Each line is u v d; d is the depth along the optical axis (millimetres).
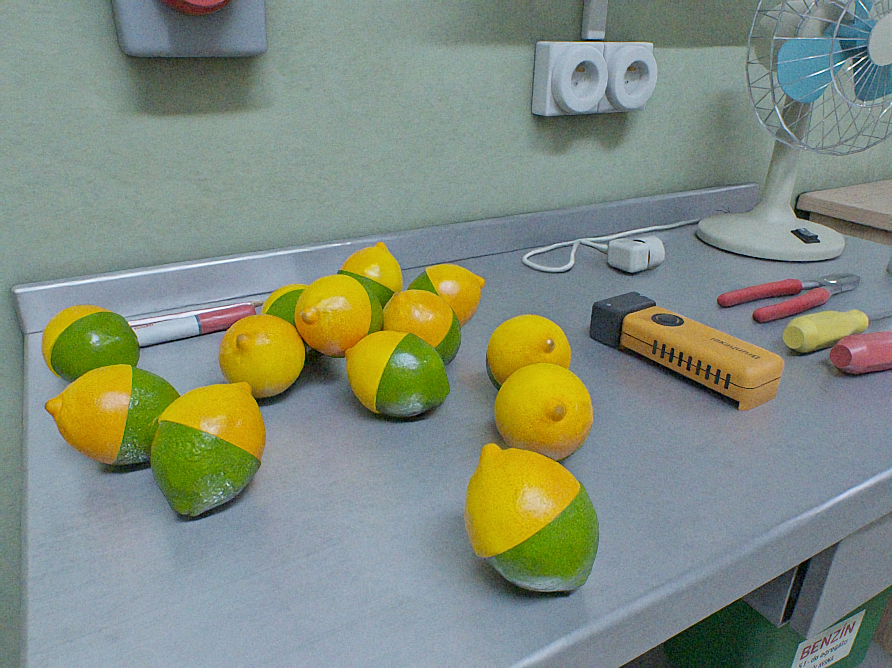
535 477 289
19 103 506
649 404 465
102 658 272
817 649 791
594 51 699
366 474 387
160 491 370
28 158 522
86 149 539
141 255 591
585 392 377
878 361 496
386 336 427
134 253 587
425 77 662
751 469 397
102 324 450
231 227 622
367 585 310
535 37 708
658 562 326
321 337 441
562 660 285
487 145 728
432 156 699
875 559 515
